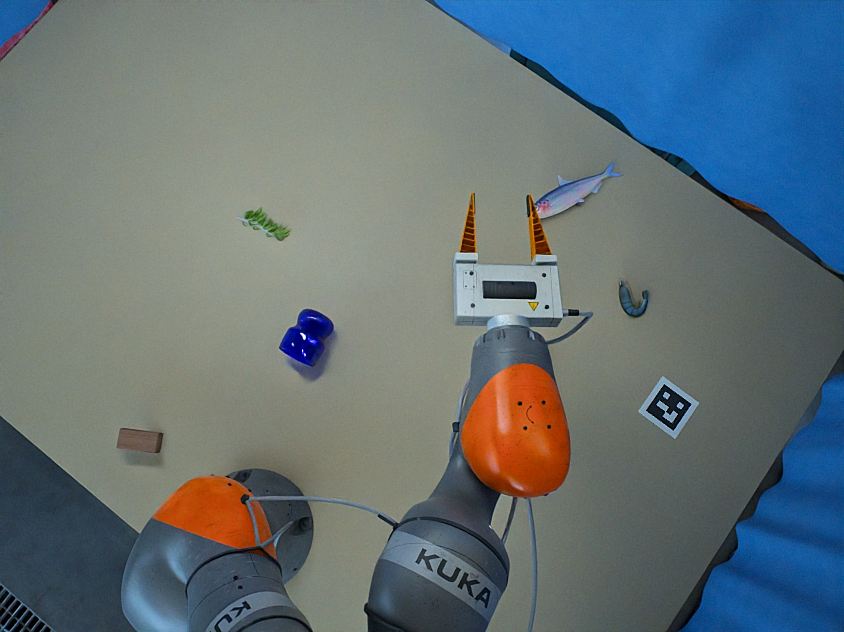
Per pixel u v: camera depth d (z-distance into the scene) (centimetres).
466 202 143.4
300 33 151.2
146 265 140.8
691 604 199.5
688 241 141.7
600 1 119.3
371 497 131.7
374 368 136.6
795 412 134.8
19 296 139.5
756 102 116.2
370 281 140.1
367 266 140.7
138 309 139.0
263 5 152.6
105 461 133.0
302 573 128.9
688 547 129.8
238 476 130.9
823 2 92.2
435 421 134.5
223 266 140.7
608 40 127.0
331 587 128.4
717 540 130.0
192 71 149.4
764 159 126.6
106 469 132.7
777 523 121.2
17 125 147.0
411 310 138.9
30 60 150.1
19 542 203.0
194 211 143.1
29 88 148.7
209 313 138.8
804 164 122.6
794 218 137.3
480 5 142.6
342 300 139.3
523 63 191.5
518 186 144.1
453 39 150.9
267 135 146.4
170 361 136.9
